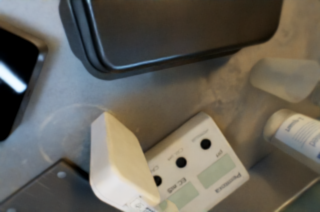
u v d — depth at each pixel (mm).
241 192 405
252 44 206
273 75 333
